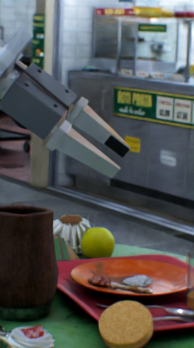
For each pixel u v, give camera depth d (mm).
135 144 6003
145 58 6527
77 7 6582
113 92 6176
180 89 5575
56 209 5891
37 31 6517
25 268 1369
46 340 1201
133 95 5977
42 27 6455
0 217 1372
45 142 6610
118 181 6179
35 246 1376
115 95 6147
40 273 1381
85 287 1576
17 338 1198
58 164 6703
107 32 6774
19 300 1378
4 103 1120
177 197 5658
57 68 6575
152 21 7008
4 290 1375
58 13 6518
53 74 6551
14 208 1459
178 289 1530
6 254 1369
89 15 6655
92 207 6003
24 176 7137
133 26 6531
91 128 1185
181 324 1338
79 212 5823
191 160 5534
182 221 5663
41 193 6436
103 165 1123
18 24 12156
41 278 1383
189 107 5508
